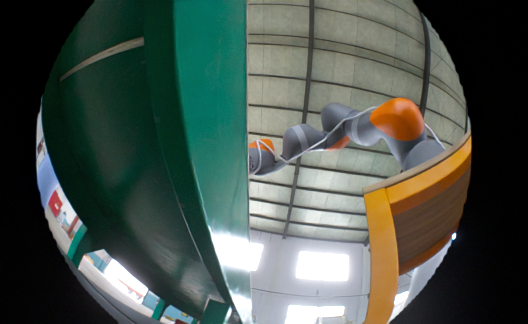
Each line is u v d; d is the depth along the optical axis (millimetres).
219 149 275
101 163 589
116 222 883
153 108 180
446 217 249
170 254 847
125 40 316
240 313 715
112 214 835
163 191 545
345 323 3341
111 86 391
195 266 839
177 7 124
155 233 748
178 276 1085
